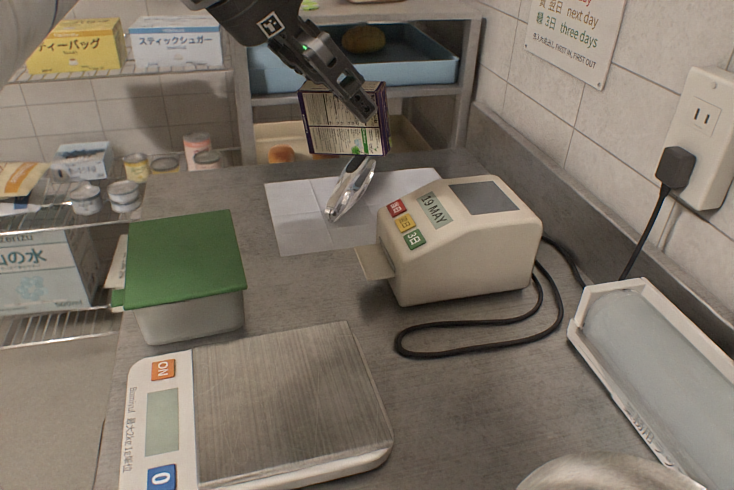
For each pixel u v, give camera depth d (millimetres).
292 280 667
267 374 500
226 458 425
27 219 1500
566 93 723
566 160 743
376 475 451
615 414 509
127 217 1845
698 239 536
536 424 498
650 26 562
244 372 501
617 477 388
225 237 618
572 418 505
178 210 798
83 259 1634
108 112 1631
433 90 958
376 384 534
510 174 862
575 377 548
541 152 792
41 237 1491
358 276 678
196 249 597
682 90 532
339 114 528
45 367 1629
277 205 817
